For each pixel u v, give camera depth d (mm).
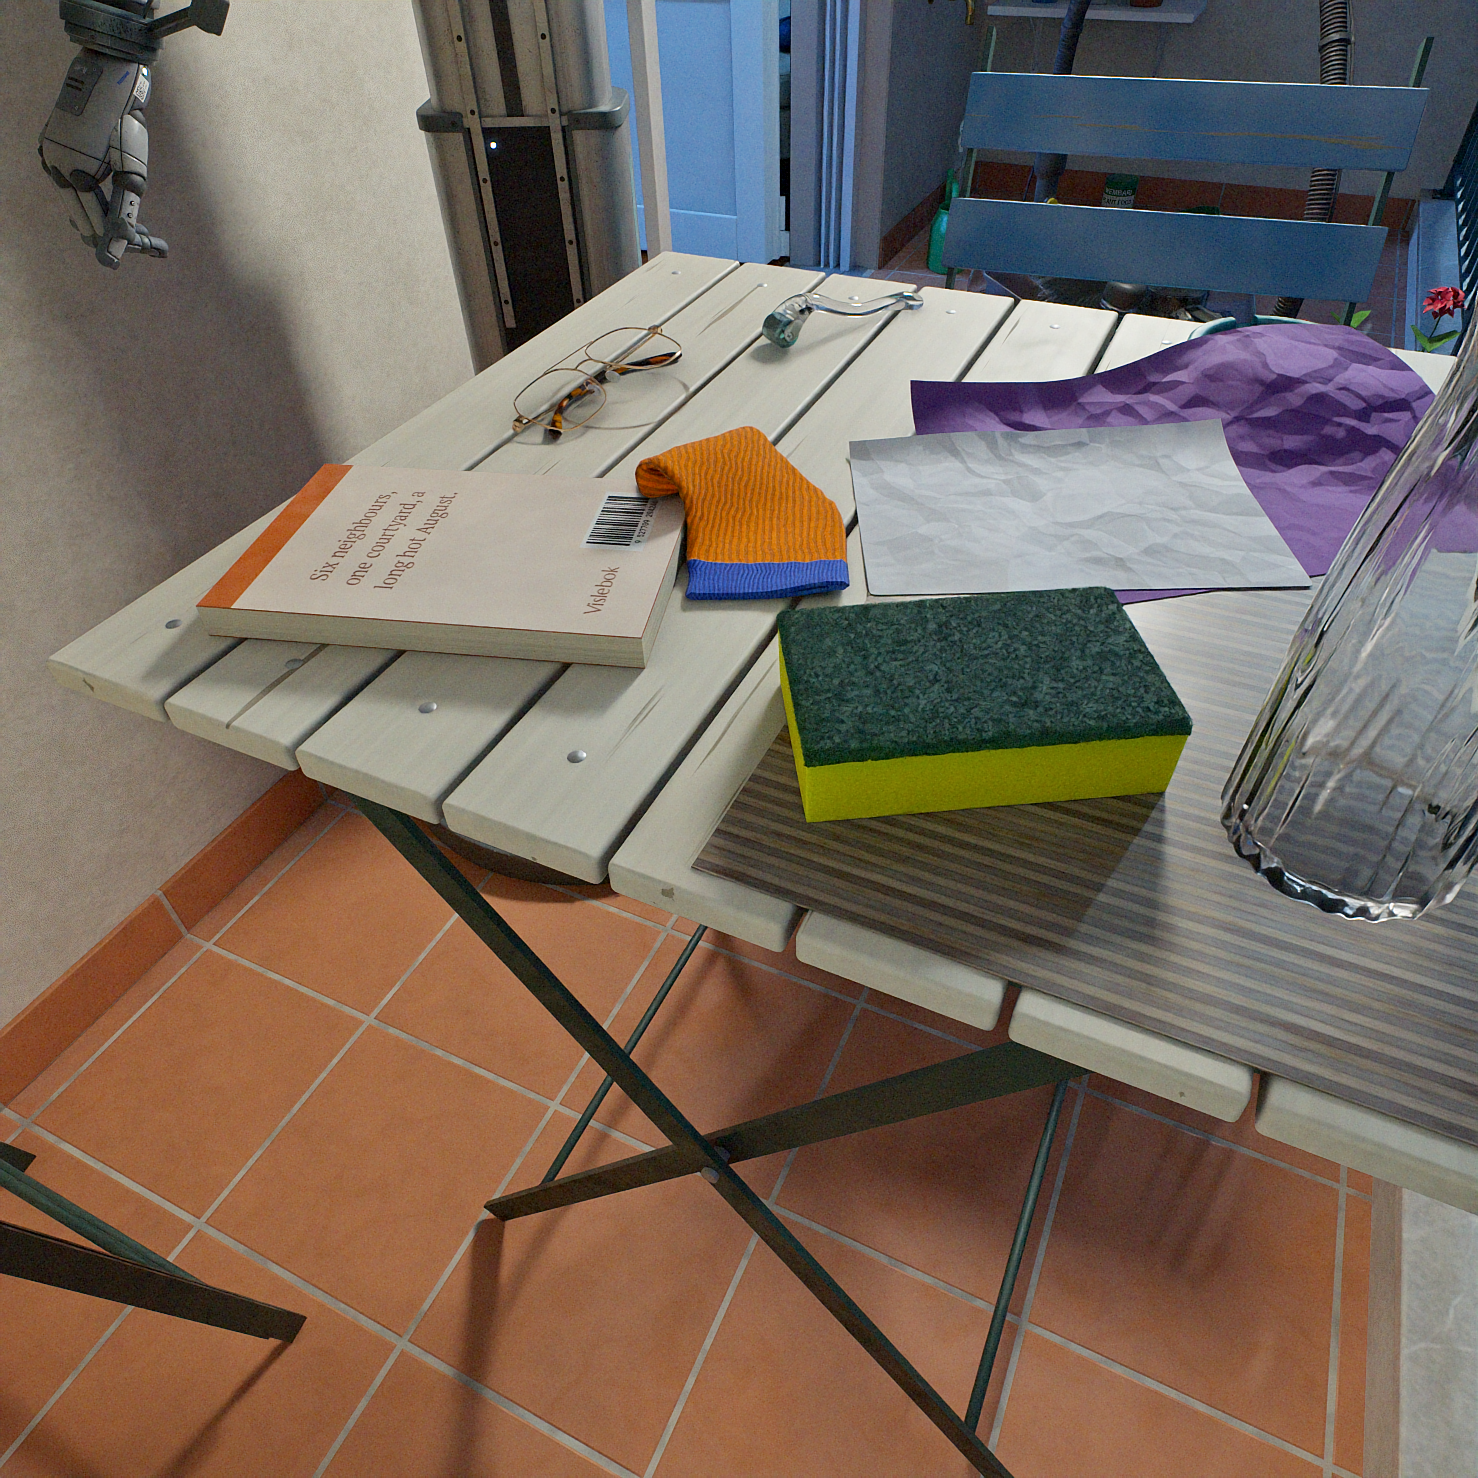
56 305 933
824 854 381
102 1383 907
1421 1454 752
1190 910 358
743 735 431
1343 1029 323
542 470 602
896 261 2908
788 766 416
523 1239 985
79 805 1090
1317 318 2532
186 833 1227
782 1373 897
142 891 1193
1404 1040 320
